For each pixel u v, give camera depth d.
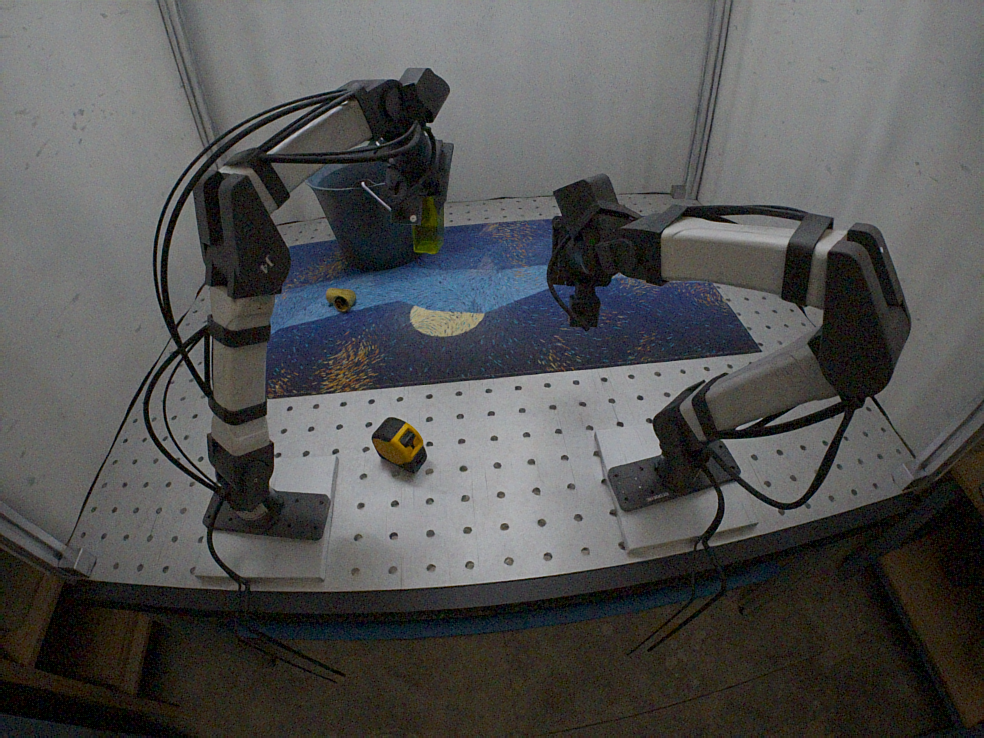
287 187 0.424
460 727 0.971
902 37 0.506
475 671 1.080
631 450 0.659
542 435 0.705
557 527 0.592
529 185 1.320
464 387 0.784
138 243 0.817
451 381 0.794
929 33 0.454
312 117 0.402
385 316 0.935
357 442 0.705
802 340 0.370
